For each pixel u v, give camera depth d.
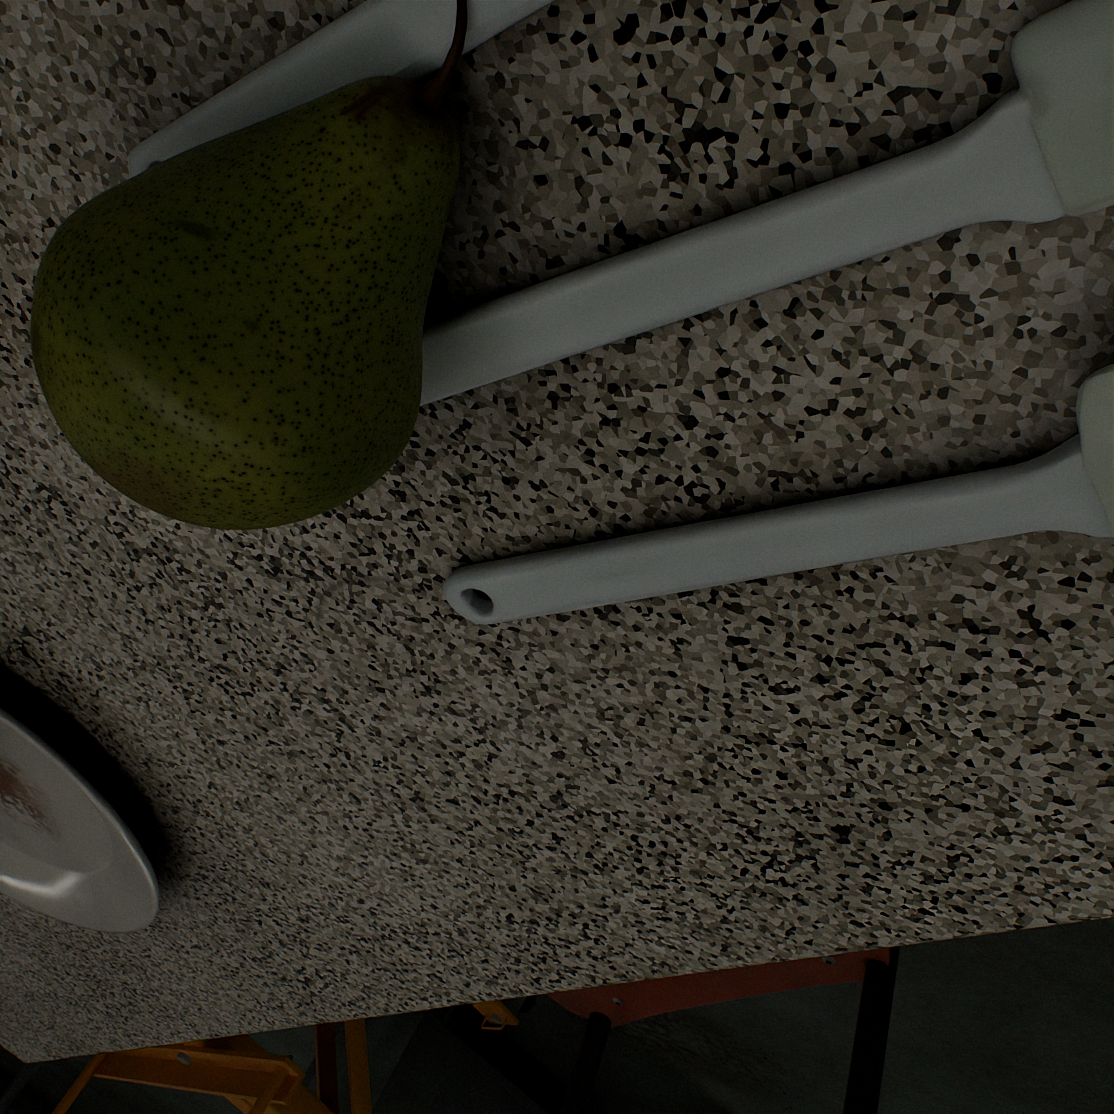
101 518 0.377
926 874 0.321
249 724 0.425
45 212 0.296
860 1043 0.826
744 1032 1.981
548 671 0.332
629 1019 1.096
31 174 0.290
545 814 0.382
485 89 0.225
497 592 0.309
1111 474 0.204
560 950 0.438
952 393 0.225
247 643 0.389
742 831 0.343
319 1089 1.868
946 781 0.295
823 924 0.357
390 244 0.214
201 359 0.205
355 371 0.219
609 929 0.413
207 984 0.629
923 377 0.226
